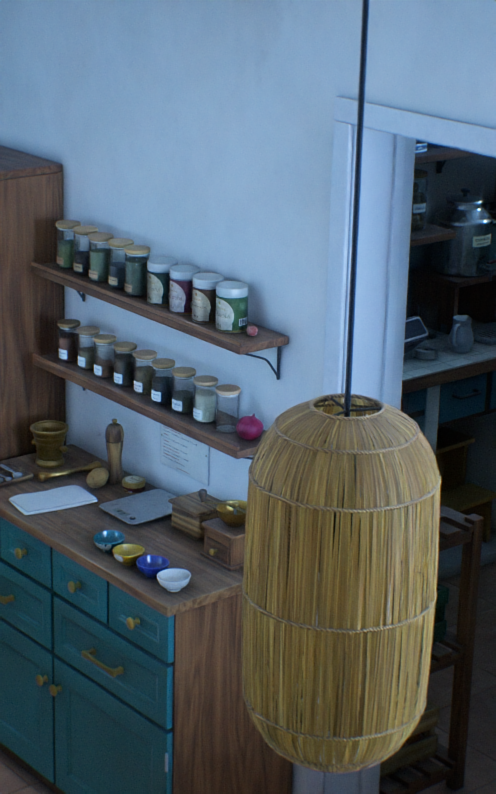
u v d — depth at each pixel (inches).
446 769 200.11
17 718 198.26
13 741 199.61
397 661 72.39
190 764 176.24
